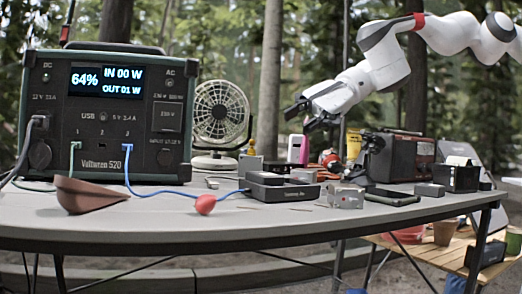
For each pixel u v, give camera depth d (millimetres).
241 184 511
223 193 510
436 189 549
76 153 466
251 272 1635
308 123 731
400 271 1879
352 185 477
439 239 1033
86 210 309
